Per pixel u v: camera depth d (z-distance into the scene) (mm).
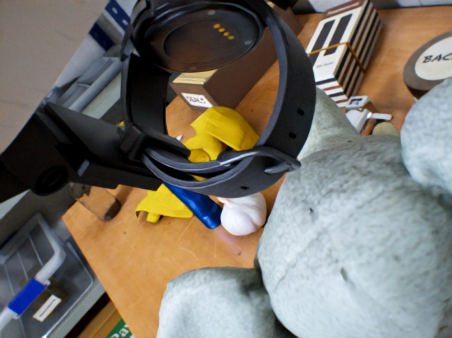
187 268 526
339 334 182
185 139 743
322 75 532
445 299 170
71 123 148
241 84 710
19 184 133
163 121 177
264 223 498
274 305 203
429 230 167
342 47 546
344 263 174
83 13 98
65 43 100
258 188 147
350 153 190
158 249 585
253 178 139
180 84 735
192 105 777
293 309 193
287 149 140
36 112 142
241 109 698
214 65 178
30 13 88
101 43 1591
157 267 561
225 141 602
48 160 127
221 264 496
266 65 727
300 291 188
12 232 1604
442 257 169
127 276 586
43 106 151
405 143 172
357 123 470
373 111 486
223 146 620
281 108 129
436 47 470
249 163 131
